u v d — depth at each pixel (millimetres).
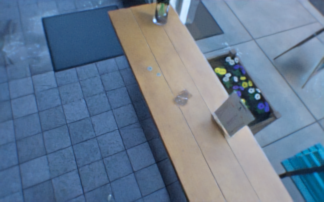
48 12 2469
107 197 1652
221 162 946
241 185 910
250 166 955
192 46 1251
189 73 1155
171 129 988
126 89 2127
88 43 2325
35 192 1604
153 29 1274
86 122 1911
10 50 2160
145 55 1173
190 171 909
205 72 1172
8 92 1948
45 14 2448
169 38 1257
